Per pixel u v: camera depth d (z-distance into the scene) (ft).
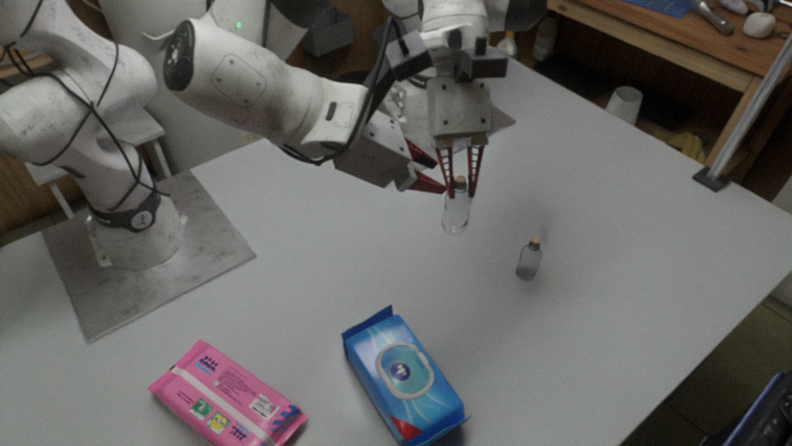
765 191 6.778
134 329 3.090
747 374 5.563
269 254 3.488
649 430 5.148
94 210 3.072
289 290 3.290
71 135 2.585
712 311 3.207
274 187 3.933
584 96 7.056
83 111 2.585
